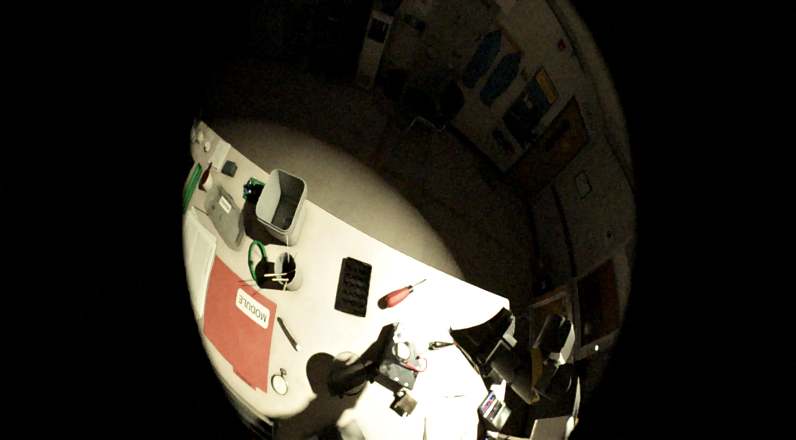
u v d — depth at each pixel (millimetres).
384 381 376
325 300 395
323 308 384
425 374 430
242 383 156
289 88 1535
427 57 1629
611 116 831
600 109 1137
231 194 316
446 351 490
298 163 1299
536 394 118
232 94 1010
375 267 500
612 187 1132
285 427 179
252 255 318
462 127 2632
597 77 774
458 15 1195
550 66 1368
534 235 2966
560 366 107
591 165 1681
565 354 127
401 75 2193
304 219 433
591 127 1459
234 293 243
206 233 212
